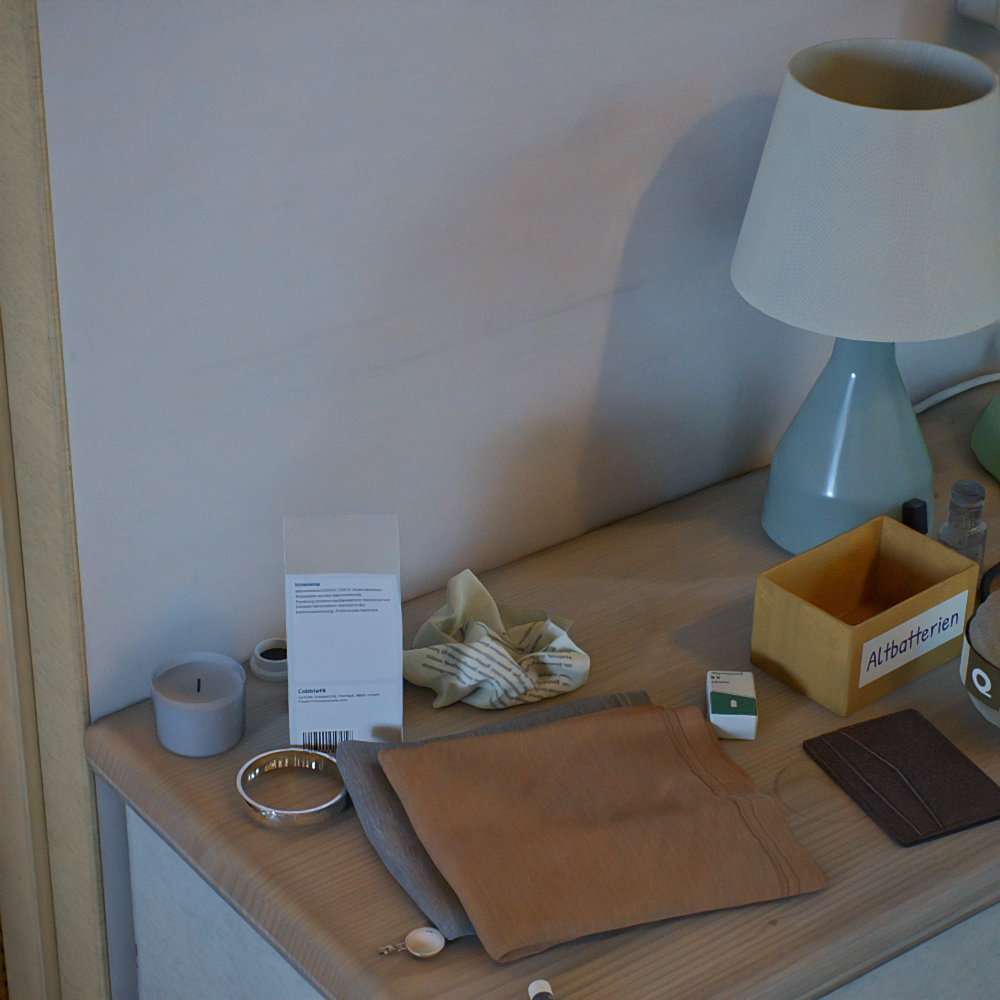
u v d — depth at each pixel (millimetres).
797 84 1429
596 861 1265
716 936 1252
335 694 1355
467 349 1478
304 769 1366
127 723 1400
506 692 1405
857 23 1566
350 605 1327
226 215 1330
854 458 1528
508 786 1319
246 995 1380
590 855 1268
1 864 1556
